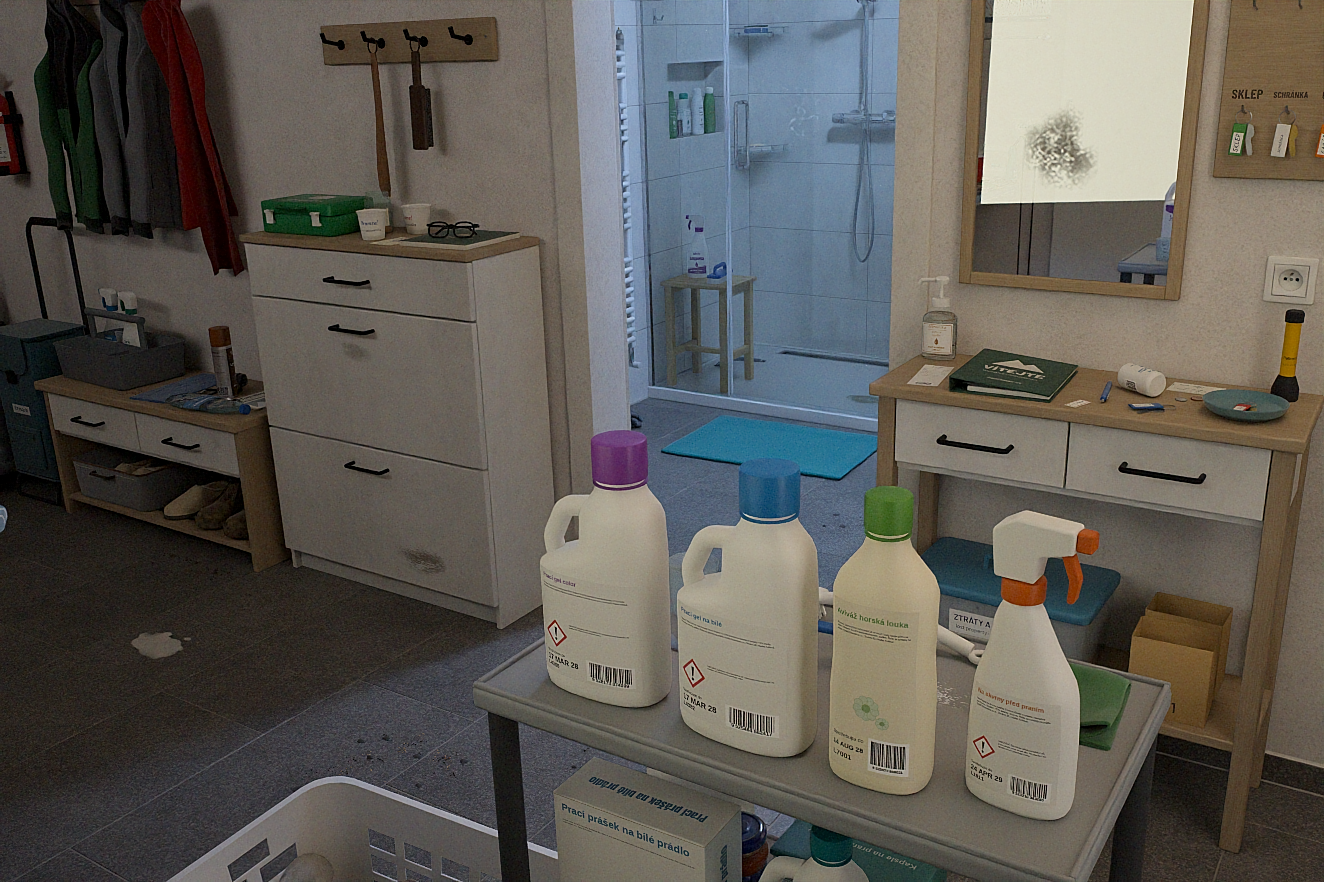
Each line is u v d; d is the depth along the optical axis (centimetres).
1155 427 203.7
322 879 195.0
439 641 307.9
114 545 375.6
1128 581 244.6
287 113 341.2
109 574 354.4
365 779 250.3
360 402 315.9
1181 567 237.8
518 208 304.8
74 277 403.3
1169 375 229.0
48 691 289.3
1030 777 100.1
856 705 104.0
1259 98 206.4
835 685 105.2
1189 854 219.1
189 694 286.0
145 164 359.9
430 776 250.6
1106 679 119.2
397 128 319.8
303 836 200.1
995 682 99.8
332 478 331.0
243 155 356.4
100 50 369.8
